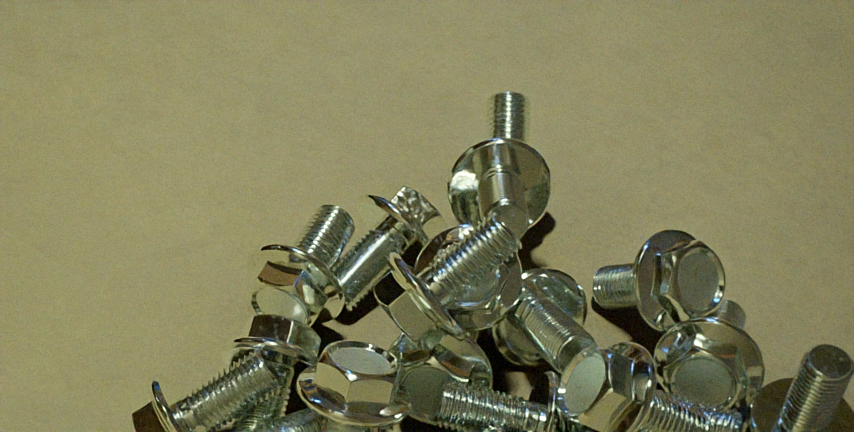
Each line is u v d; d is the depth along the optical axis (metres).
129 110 0.427
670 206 0.416
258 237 0.404
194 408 0.353
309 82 0.436
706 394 0.369
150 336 0.384
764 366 0.369
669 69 0.444
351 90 0.435
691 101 0.438
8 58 0.436
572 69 0.443
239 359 0.355
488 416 0.352
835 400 0.355
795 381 0.358
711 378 0.367
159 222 0.405
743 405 0.381
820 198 0.419
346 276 0.385
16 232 0.401
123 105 0.428
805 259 0.407
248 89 0.433
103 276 0.394
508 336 0.378
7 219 0.403
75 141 0.419
